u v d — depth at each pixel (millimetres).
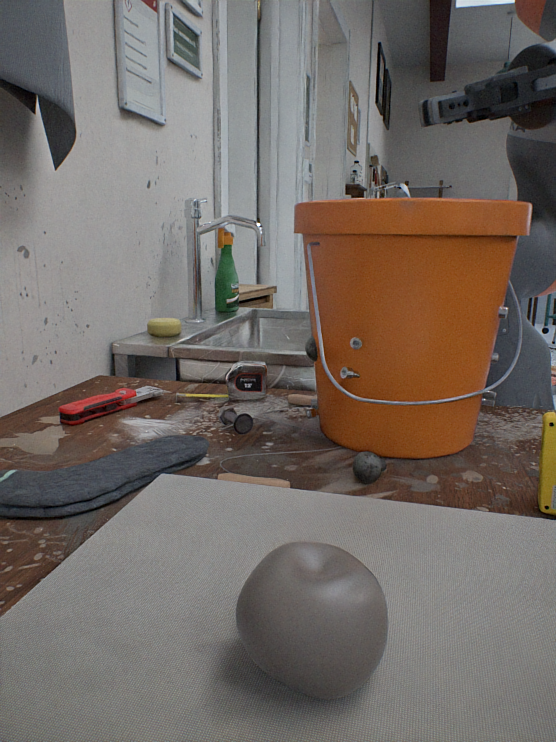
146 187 1159
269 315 1509
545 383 1100
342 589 269
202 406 842
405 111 6875
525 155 988
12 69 663
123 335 1110
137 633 322
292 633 259
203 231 1236
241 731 259
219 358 1002
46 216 864
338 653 258
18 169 800
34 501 513
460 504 544
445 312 591
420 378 613
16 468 618
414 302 586
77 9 903
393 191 7107
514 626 330
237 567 386
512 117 590
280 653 260
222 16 1436
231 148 2380
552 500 520
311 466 630
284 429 747
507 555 403
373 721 265
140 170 1130
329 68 3392
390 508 470
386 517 455
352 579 275
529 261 1029
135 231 1128
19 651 307
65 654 305
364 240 583
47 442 694
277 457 653
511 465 637
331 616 261
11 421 769
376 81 5070
